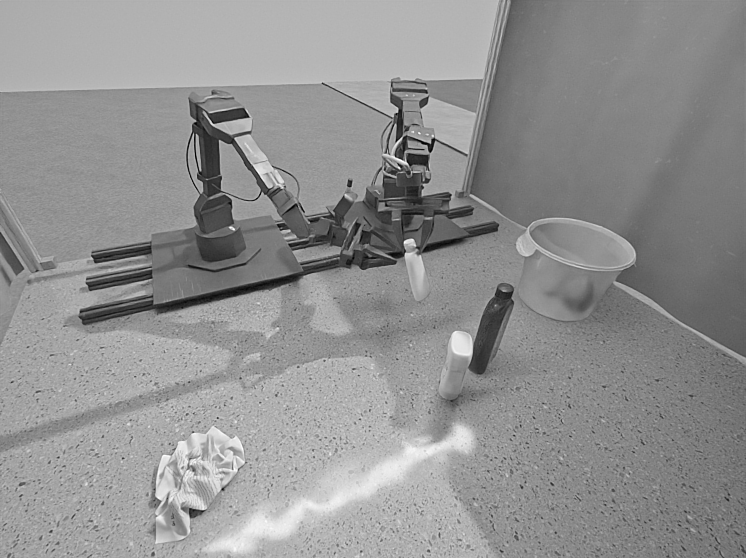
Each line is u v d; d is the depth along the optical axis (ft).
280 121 20.754
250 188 13.086
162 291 3.081
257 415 2.325
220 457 2.008
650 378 2.701
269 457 2.113
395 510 1.917
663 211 3.194
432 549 1.784
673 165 3.024
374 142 18.240
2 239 3.227
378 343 2.870
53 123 18.569
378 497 1.964
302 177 14.129
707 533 1.891
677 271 3.205
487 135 4.794
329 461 2.109
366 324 3.037
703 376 2.738
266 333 2.907
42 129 17.680
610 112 3.362
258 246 3.658
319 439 2.213
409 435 2.259
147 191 12.523
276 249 3.683
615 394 2.572
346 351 2.789
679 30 2.802
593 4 3.294
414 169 2.518
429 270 3.711
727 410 2.503
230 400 2.404
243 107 2.644
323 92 28.310
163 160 14.983
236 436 2.138
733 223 2.760
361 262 2.519
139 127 18.634
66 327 2.869
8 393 2.378
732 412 2.492
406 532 1.838
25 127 17.825
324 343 2.846
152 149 16.013
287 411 2.357
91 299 3.144
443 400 2.473
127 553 1.721
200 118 2.551
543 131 4.005
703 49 2.665
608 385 2.633
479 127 4.677
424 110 24.149
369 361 2.720
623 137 3.346
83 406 2.325
